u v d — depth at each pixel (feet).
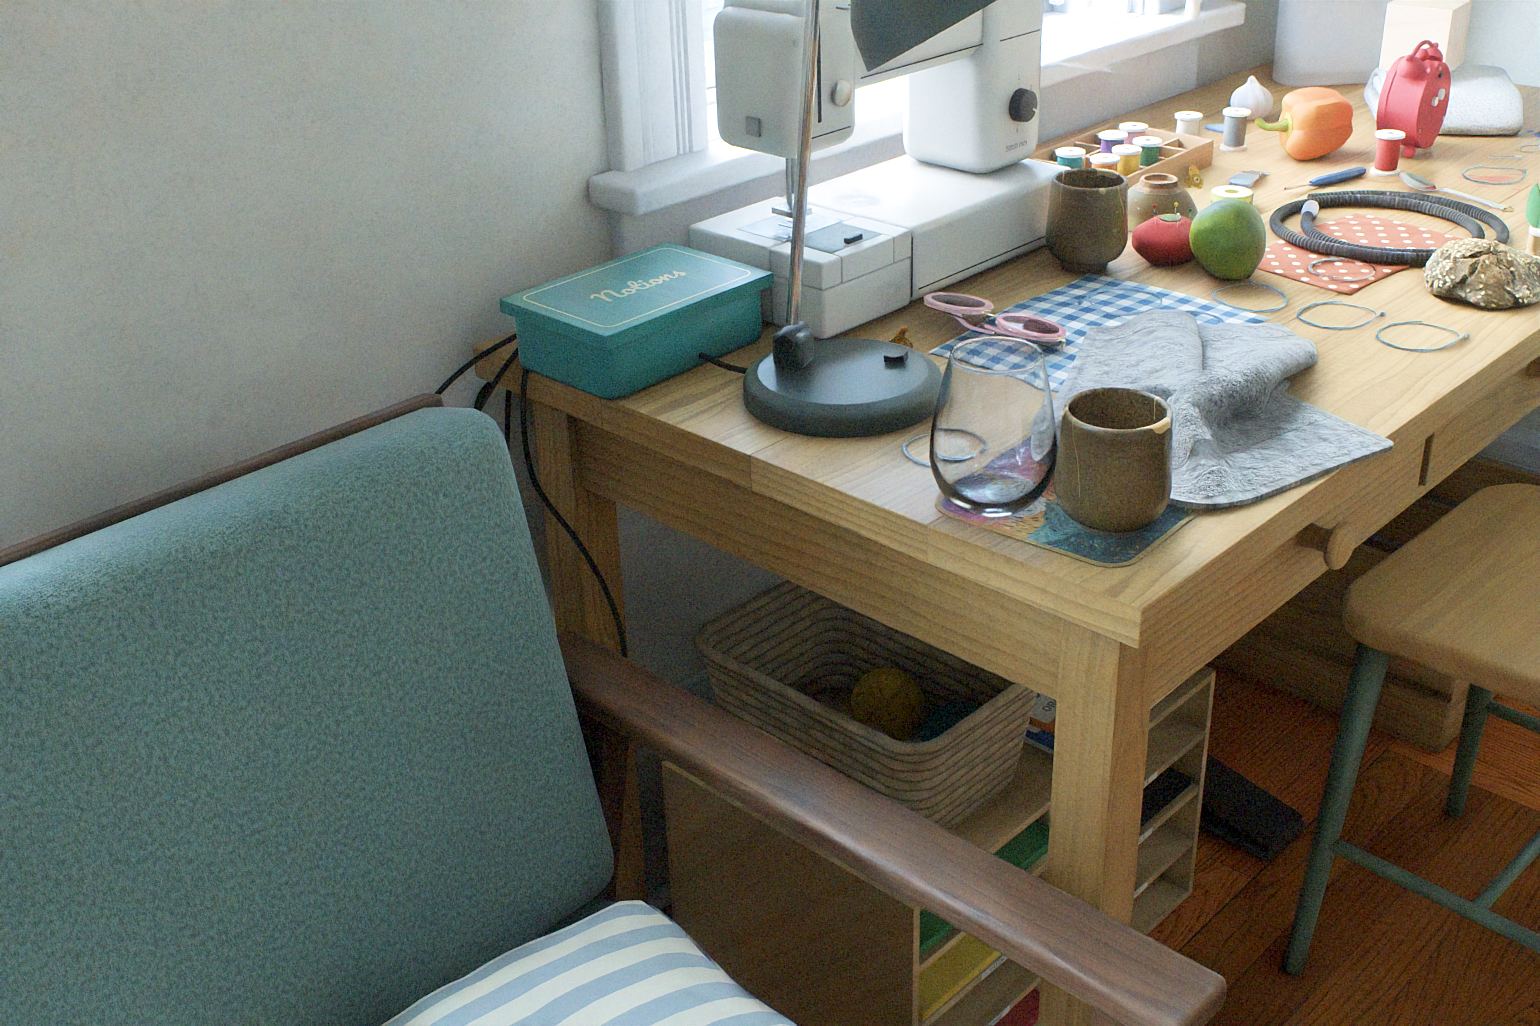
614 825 4.680
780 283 4.843
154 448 4.344
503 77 4.803
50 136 3.910
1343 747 5.540
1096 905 4.042
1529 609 5.275
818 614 5.720
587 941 3.680
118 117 4.015
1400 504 4.760
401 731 3.809
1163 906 6.257
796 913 5.261
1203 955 6.063
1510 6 7.364
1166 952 3.353
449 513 3.856
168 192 4.164
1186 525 3.790
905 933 4.904
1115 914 4.119
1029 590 3.673
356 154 4.524
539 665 4.068
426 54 4.592
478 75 4.738
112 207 4.070
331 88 4.409
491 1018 3.412
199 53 4.115
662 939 3.720
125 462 4.296
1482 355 4.630
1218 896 6.344
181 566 3.421
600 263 5.288
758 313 4.799
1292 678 7.495
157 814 3.418
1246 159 6.409
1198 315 4.941
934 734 5.247
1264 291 5.122
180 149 4.153
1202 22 7.073
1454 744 7.170
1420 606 5.307
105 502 4.288
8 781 3.205
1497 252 5.005
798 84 4.603
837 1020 5.311
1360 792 6.890
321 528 3.631
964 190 5.284
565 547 5.126
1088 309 5.009
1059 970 3.346
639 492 4.813
